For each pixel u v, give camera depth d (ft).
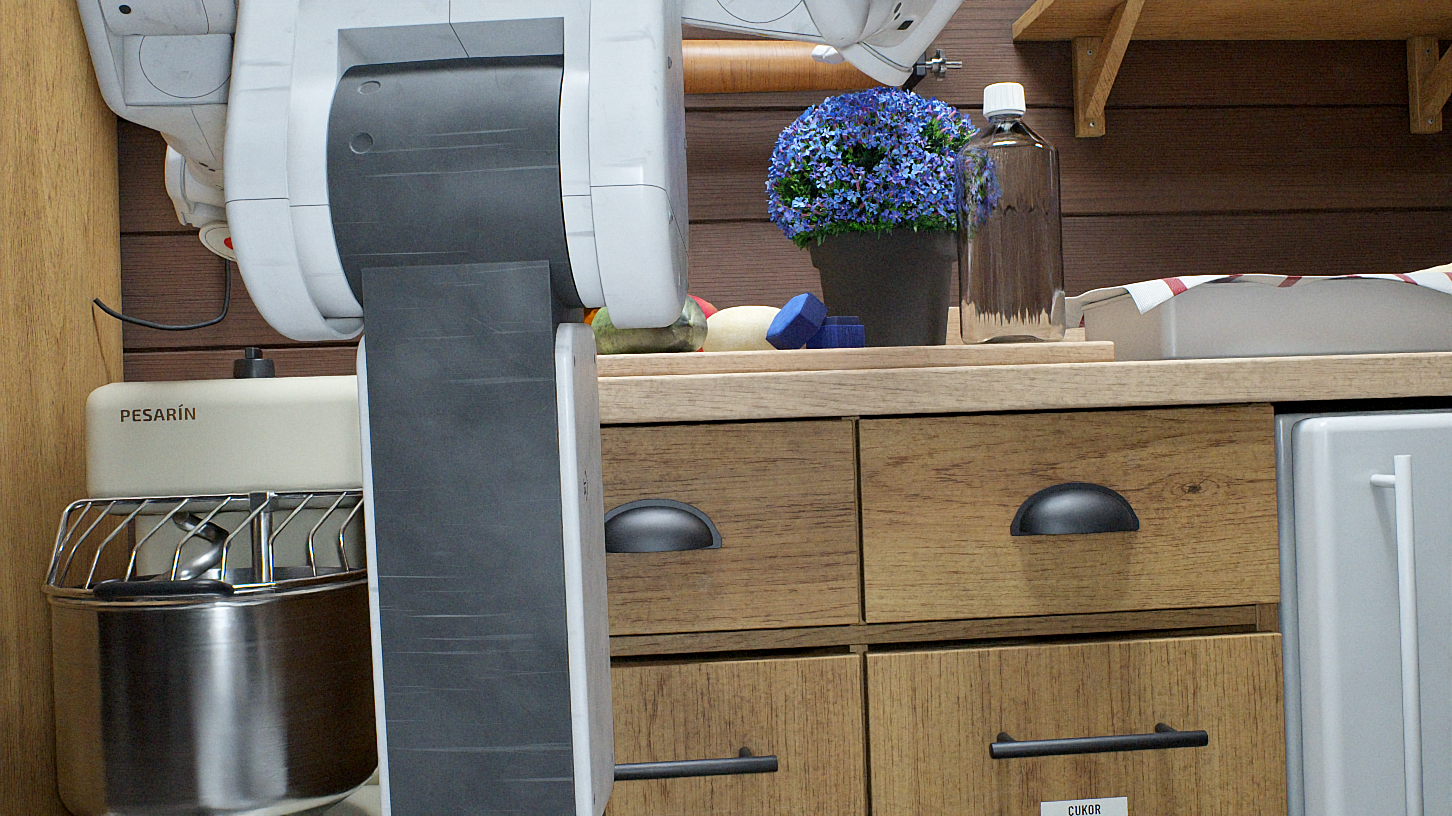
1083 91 5.458
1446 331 3.742
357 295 2.322
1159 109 5.561
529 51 2.410
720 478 3.441
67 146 4.668
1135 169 5.547
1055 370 3.473
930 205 4.134
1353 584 3.450
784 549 3.453
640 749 3.411
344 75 2.298
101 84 3.276
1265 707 3.560
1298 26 5.406
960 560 3.493
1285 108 5.610
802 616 3.454
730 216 5.394
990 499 3.503
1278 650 3.566
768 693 3.443
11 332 4.171
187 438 4.136
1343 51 5.637
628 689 3.411
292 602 3.650
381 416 2.280
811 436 3.464
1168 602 3.541
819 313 3.772
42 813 4.274
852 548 3.468
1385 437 3.465
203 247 5.209
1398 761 3.454
